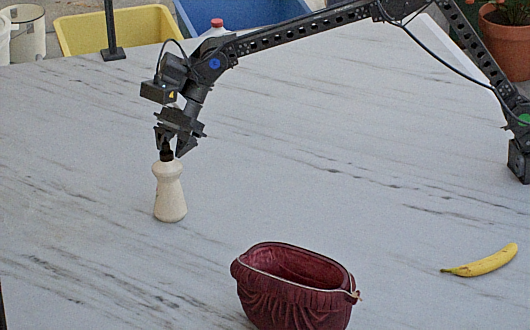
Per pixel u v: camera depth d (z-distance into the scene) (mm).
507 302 2971
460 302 2978
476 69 3907
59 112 3785
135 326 2953
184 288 3063
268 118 3708
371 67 3937
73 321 2977
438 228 3224
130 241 3231
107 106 3803
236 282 3074
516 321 2914
